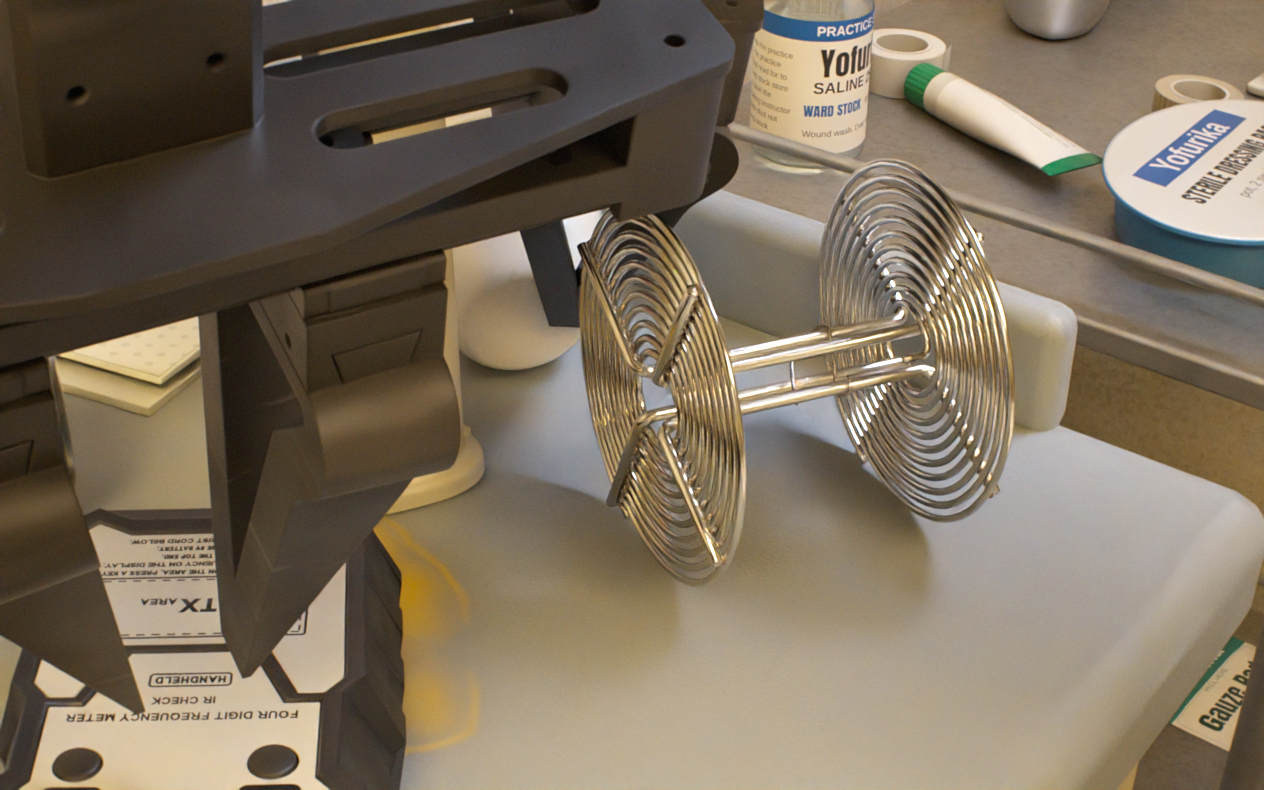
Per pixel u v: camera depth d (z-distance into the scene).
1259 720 0.908
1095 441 0.472
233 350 0.275
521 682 0.387
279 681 0.335
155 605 0.353
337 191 0.212
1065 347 0.461
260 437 0.283
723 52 0.238
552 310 0.464
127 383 0.478
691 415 0.387
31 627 0.253
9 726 0.334
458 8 0.239
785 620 0.406
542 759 0.367
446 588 0.413
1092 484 0.453
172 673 0.336
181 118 0.210
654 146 0.243
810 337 0.420
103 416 0.469
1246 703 0.913
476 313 0.467
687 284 0.375
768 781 0.363
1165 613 0.412
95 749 0.318
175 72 0.205
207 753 0.319
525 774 0.363
